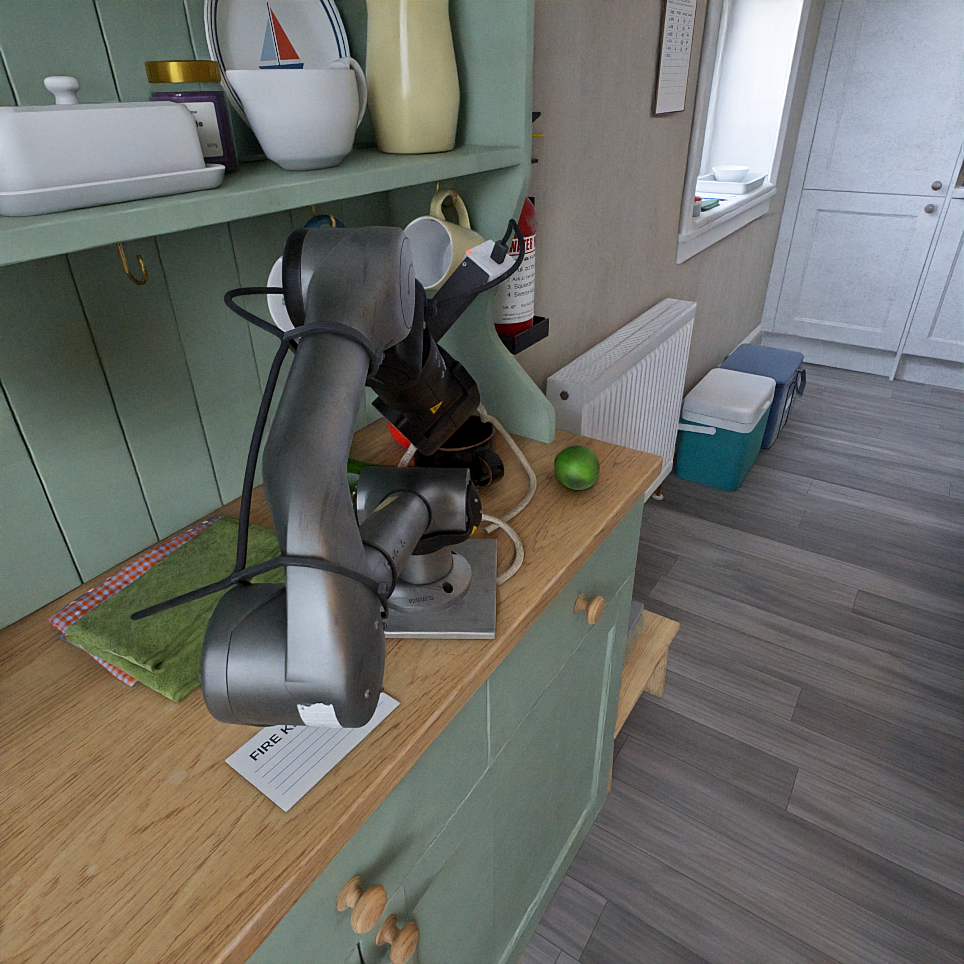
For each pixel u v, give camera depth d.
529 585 0.731
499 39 0.790
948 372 3.318
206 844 0.488
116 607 0.668
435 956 0.811
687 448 2.555
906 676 1.754
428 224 0.815
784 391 2.700
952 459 2.728
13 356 0.624
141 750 0.558
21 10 0.559
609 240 1.739
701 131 2.055
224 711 0.306
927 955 1.200
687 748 1.577
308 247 0.388
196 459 0.823
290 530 0.297
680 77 1.803
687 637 1.888
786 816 1.429
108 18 0.614
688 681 1.751
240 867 0.473
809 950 1.210
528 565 0.761
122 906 0.452
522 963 1.199
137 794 0.523
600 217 1.658
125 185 0.479
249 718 0.310
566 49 1.326
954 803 1.448
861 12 2.876
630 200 1.781
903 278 3.209
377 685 0.326
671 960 1.200
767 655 1.825
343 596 0.298
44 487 0.682
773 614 1.963
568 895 1.298
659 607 1.997
